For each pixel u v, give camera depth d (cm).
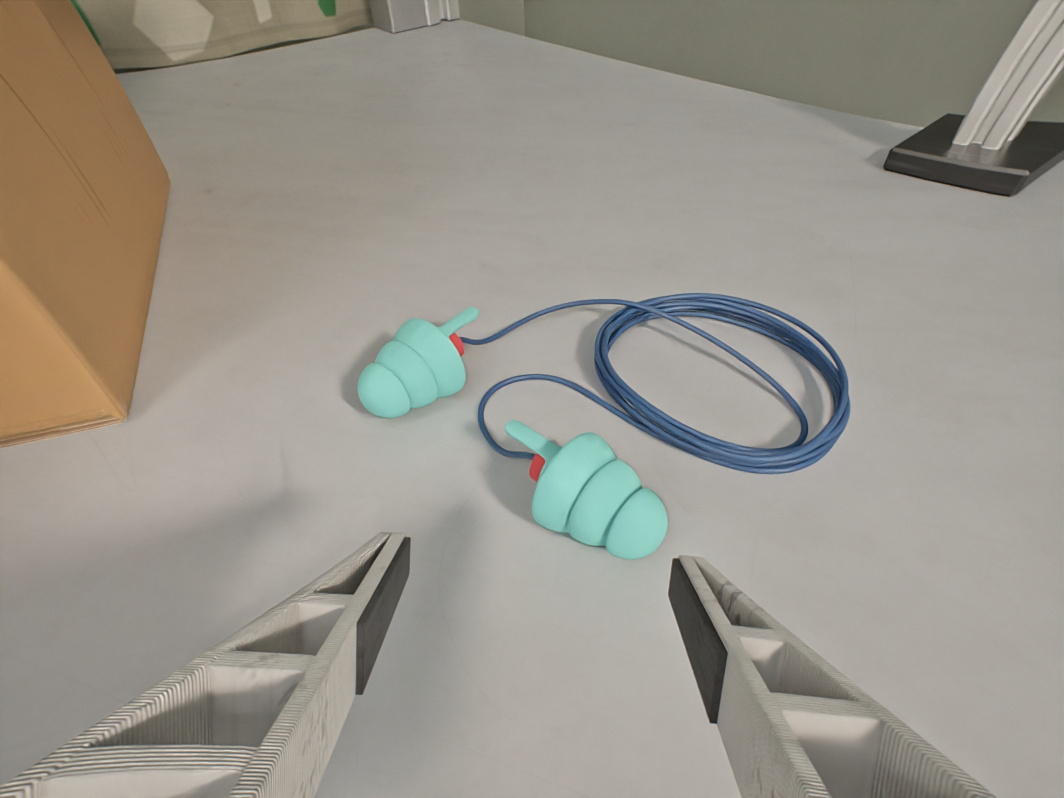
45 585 17.3
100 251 23.5
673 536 17.5
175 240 31.3
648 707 14.3
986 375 22.0
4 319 18.3
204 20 52.8
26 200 19.8
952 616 15.7
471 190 34.7
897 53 60.6
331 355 24.2
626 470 16.1
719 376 22.5
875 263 27.5
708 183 34.1
